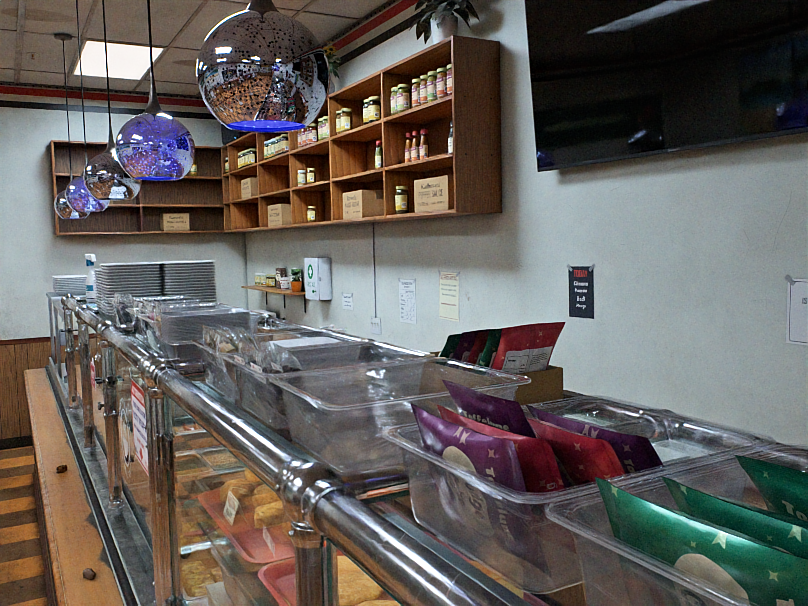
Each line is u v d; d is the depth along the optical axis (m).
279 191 5.856
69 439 3.703
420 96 3.884
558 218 3.356
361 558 0.687
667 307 2.831
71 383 4.251
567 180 3.287
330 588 0.851
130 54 5.721
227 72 1.270
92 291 4.103
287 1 4.584
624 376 3.052
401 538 0.667
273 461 0.935
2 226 6.646
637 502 0.486
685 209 2.729
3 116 6.598
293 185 5.624
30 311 6.798
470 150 3.612
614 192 3.040
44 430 3.910
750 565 0.412
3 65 5.999
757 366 2.504
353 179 4.788
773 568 0.401
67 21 4.884
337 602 0.864
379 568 0.654
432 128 4.262
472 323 4.032
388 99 4.221
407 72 4.203
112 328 2.475
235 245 7.694
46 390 5.022
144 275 2.980
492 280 3.841
